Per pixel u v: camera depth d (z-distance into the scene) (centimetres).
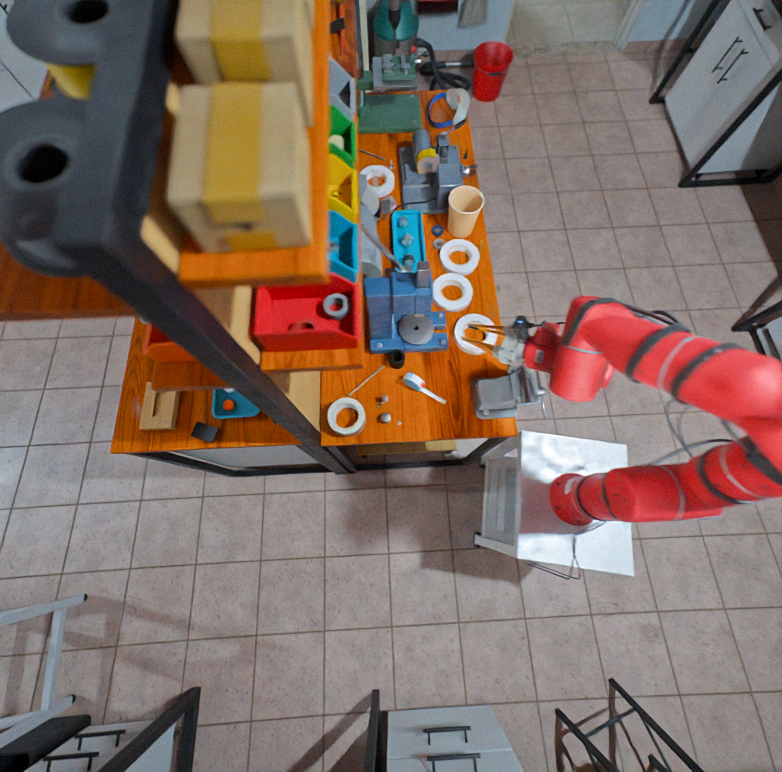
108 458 191.1
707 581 175.4
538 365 93.0
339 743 155.5
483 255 135.7
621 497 83.2
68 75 48.5
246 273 38.2
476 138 261.9
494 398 111.2
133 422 110.6
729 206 244.1
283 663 163.9
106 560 176.3
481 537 163.3
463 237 138.2
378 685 161.6
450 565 176.6
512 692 161.3
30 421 196.9
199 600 171.3
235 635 167.1
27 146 41.4
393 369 121.7
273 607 170.6
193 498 185.2
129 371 115.6
